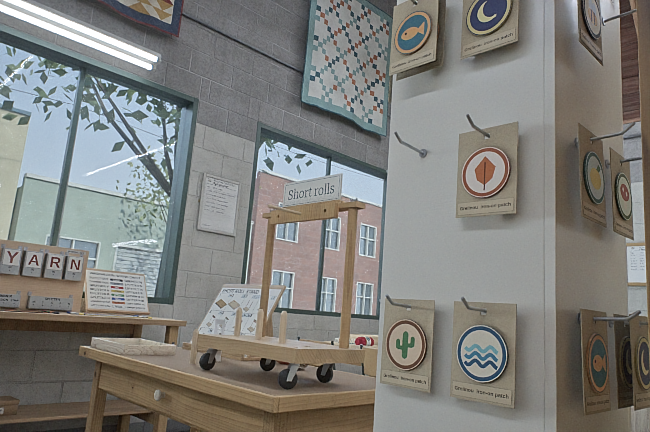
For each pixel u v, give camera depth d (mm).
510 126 590
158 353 1929
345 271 1511
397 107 739
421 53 679
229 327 2178
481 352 562
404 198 700
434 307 618
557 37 594
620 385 596
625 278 694
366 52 5794
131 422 3779
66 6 3690
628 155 5158
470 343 573
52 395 3432
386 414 658
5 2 3353
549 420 519
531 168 580
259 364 1876
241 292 2296
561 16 608
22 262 3158
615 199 635
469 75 662
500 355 546
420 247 667
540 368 535
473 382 564
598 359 550
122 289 3717
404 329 638
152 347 1915
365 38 5794
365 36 5796
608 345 631
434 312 617
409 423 632
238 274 4519
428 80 707
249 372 1620
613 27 743
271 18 5010
